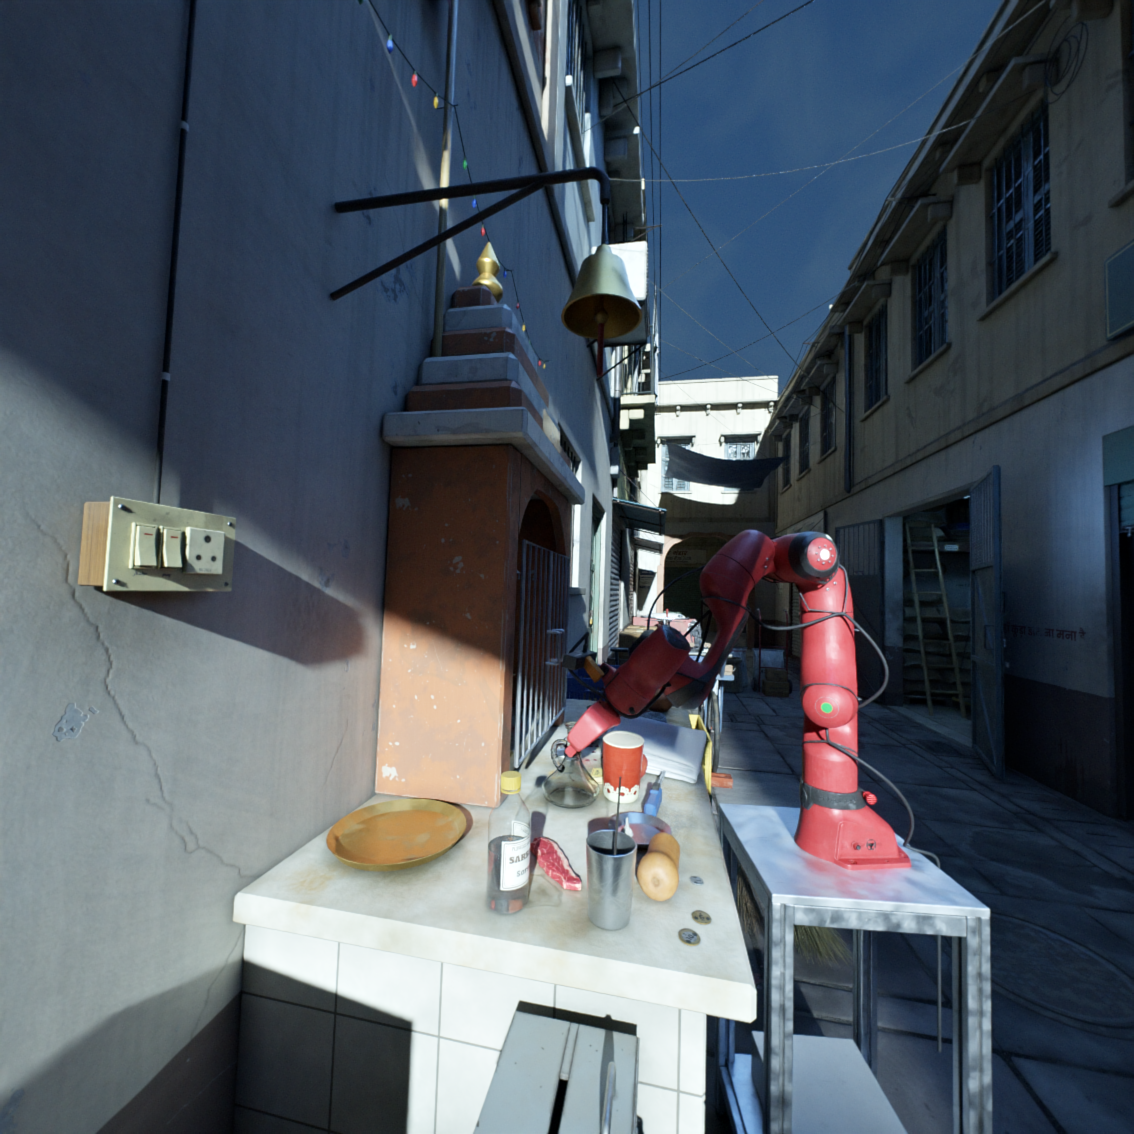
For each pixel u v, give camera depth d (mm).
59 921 469
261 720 703
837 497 7814
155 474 542
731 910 656
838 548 7046
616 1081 494
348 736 903
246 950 679
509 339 1130
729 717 5260
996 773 3556
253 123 668
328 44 810
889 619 6130
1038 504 3689
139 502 491
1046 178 3850
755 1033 1189
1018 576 3879
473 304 1256
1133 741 3033
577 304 757
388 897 660
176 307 568
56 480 459
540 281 2207
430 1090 617
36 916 451
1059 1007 1597
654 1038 568
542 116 2153
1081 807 3189
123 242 511
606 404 4837
